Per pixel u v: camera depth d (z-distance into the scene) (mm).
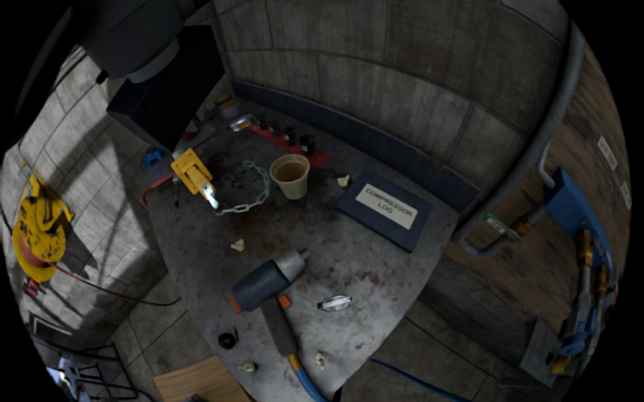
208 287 373
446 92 310
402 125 460
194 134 707
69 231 447
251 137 668
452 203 433
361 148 570
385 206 445
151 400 543
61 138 275
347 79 478
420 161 438
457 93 295
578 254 82
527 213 226
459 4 144
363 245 410
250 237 441
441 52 253
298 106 644
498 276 433
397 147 466
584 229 82
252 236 442
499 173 314
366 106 503
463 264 554
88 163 480
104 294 760
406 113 426
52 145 230
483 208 307
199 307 345
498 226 259
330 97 575
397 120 461
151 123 122
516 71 155
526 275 325
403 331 969
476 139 322
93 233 618
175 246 436
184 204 516
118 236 793
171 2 56
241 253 419
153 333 959
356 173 527
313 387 229
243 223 464
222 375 377
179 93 140
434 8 187
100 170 561
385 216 430
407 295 338
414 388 720
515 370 494
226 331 317
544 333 232
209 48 142
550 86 105
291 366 254
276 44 540
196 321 326
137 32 51
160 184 563
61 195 361
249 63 728
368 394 752
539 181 214
